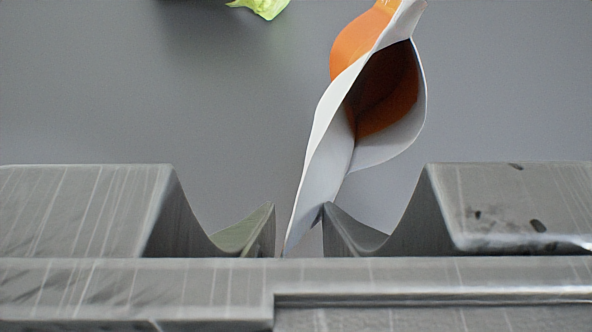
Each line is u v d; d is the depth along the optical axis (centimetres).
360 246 9.2
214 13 45.8
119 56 43.5
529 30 44.7
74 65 43.1
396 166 38.4
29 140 39.6
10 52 43.8
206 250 6.2
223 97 41.5
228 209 36.8
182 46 44.0
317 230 36.0
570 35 44.4
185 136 39.7
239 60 43.3
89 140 39.6
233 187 37.6
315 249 35.4
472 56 43.3
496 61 43.1
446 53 43.5
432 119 40.3
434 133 39.7
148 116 40.6
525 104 41.0
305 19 45.4
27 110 41.0
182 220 5.0
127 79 42.4
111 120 40.5
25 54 43.7
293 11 45.9
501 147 39.1
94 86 42.1
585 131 39.8
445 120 40.3
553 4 46.2
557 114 40.5
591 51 43.6
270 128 40.0
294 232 14.6
